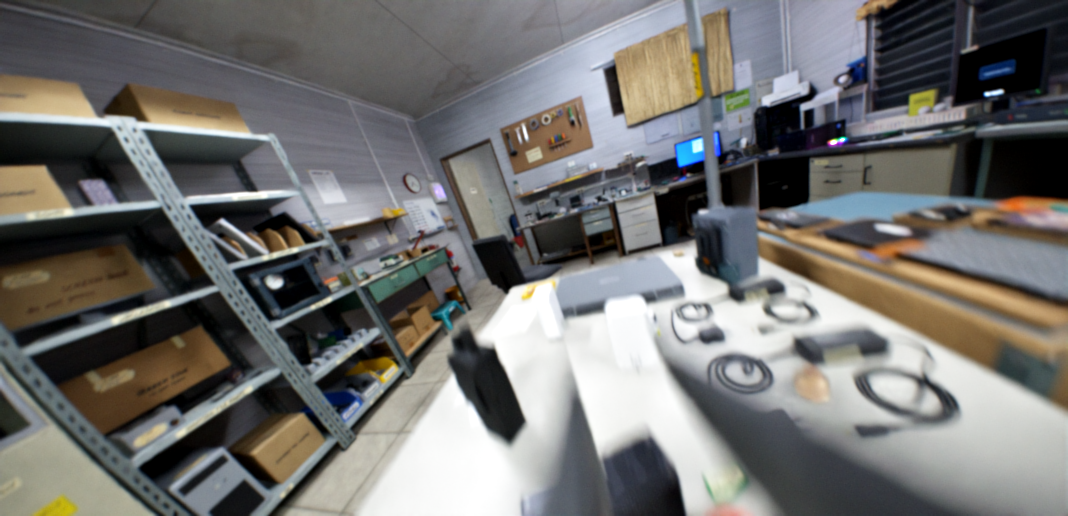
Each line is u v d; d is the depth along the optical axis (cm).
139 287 97.9
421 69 244.8
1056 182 103.6
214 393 109.8
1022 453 17.0
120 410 86.0
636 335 37.4
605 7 239.7
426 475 33.2
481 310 284.7
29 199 68.5
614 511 17.2
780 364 32.6
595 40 279.1
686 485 23.8
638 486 18.0
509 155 338.1
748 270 52.8
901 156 130.0
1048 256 25.3
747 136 288.9
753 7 246.6
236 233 117.7
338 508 105.9
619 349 39.2
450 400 46.5
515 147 333.2
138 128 90.7
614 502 17.5
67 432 78.5
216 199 111.2
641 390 35.9
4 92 62.1
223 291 107.0
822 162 180.4
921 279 30.2
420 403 160.3
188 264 116.1
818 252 46.1
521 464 30.9
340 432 138.4
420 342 212.9
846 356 29.4
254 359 140.0
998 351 23.4
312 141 201.9
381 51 202.9
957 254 31.1
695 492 23.0
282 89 186.5
